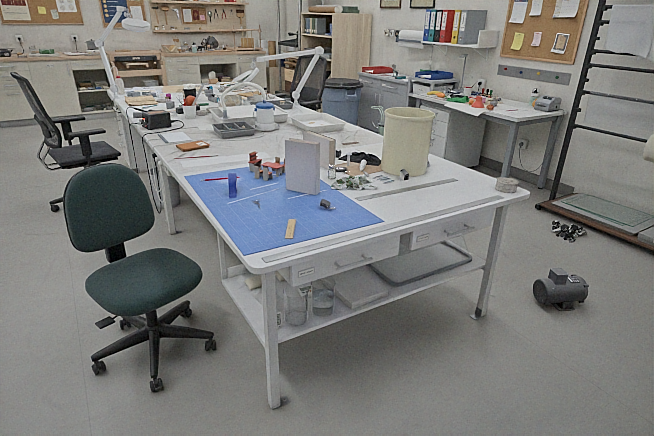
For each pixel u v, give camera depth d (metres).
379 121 5.676
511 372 2.067
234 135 2.915
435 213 1.869
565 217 3.660
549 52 3.960
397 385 1.984
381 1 5.754
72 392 1.918
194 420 1.798
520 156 4.447
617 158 3.657
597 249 3.168
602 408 1.886
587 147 3.851
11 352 2.133
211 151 2.636
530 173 4.375
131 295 1.833
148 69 7.263
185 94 4.018
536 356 2.166
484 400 1.915
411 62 5.519
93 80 6.905
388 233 1.705
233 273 2.182
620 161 3.642
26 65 5.881
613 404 1.906
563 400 1.922
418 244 1.930
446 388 1.972
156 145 2.699
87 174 1.913
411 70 5.548
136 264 2.056
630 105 3.493
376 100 5.641
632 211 3.572
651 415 1.857
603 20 3.212
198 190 2.062
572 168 4.006
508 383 2.005
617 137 3.624
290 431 1.758
